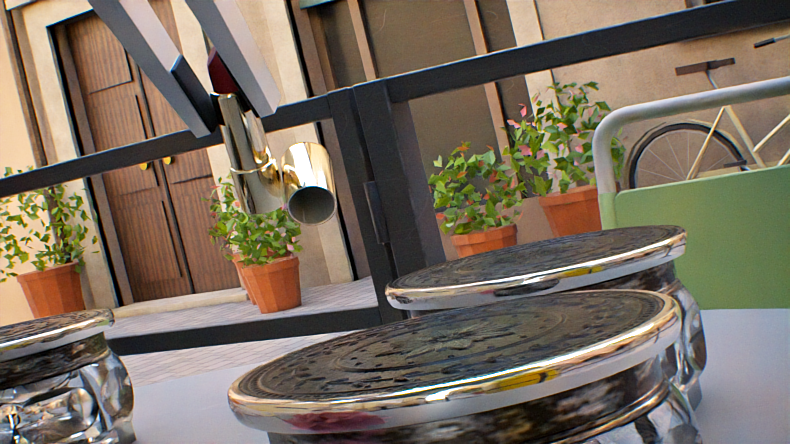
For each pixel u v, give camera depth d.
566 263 0.336
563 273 0.325
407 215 1.310
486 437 0.212
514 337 0.236
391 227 1.324
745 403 0.357
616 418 0.219
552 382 0.207
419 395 0.206
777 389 0.364
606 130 1.057
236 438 0.460
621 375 0.222
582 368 0.209
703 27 1.099
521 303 0.280
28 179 1.619
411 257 1.320
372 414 0.208
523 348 0.223
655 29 1.124
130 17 0.448
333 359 0.255
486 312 0.276
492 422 0.211
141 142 1.497
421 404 0.206
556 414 0.214
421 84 1.270
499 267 0.357
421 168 1.325
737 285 0.999
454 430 0.212
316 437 0.223
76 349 0.459
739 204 0.997
